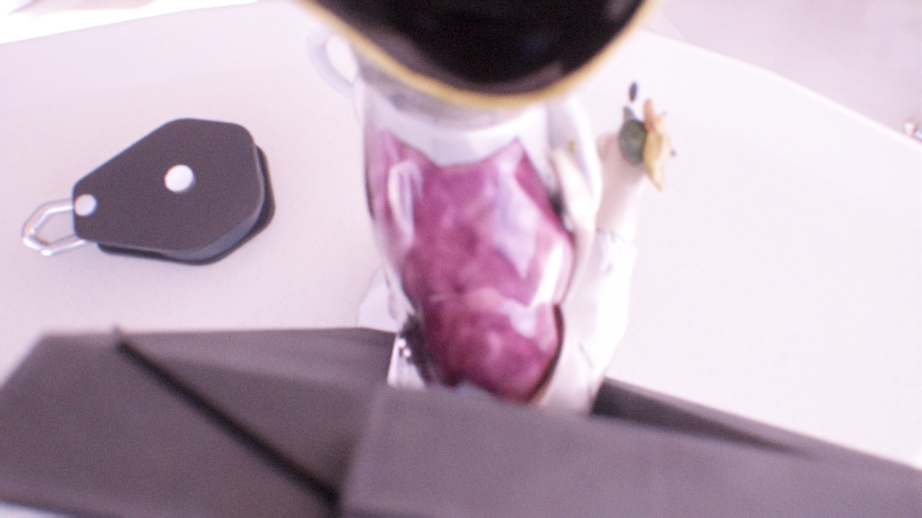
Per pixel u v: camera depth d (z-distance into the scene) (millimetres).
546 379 70
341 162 254
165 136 235
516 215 64
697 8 1161
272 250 242
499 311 65
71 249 231
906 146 255
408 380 122
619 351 227
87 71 271
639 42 273
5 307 235
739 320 231
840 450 55
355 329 107
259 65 271
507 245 64
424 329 69
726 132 258
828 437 216
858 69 1114
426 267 65
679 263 238
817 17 1153
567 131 68
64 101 265
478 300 64
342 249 241
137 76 270
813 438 63
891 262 237
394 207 65
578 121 67
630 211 91
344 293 236
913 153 254
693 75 267
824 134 257
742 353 226
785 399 221
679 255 239
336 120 260
